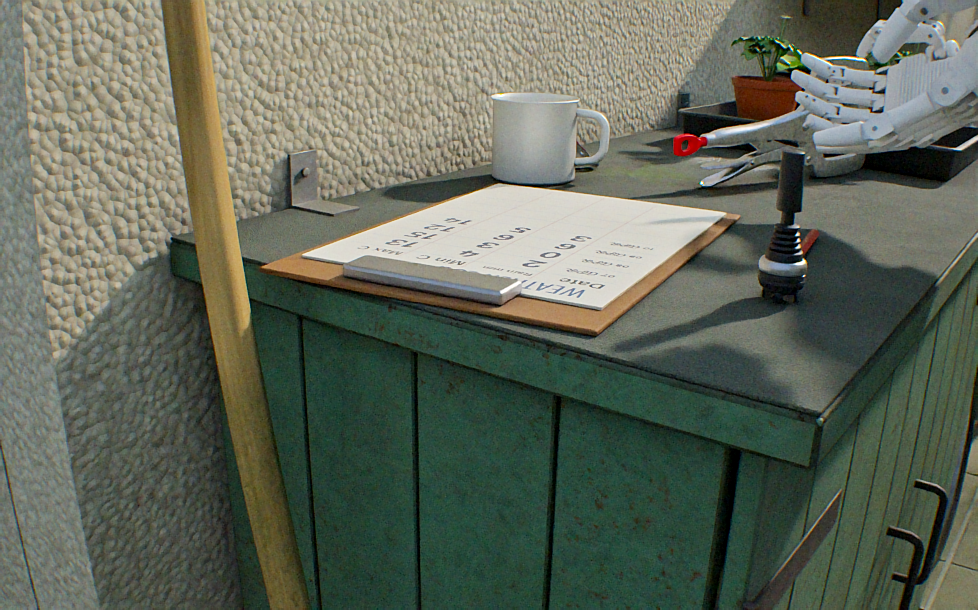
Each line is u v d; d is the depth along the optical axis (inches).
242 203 29.12
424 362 22.67
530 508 21.72
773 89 43.42
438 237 26.16
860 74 31.03
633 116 48.06
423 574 24.64
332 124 31.52
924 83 28.40
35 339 25.14
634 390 18.26
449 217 28.46
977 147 44.20
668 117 51.29
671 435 18.90
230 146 28.26
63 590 28.95
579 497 20.75
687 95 52.27
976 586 68.24
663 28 48.93
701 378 17.47
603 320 20.04
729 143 34.39
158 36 25.28
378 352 23.57
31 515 28.96
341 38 30.98
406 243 25.50
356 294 22.46
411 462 23.82
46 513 27.98
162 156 26.32
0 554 32.46
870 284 23.46
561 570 21.60
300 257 24.35
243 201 29.14
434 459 23.27
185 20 20.54
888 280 23.84
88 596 27.60
